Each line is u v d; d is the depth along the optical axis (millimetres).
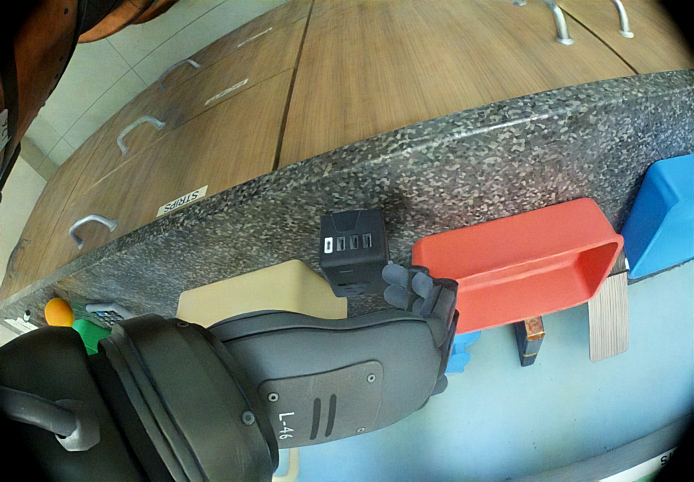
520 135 232
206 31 903
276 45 564
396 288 195
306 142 341
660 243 311
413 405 120
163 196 420
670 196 210
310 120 361
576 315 506
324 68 422
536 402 463
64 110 1043
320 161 282
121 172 574
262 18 762
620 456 278
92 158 810
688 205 284
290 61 486
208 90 581
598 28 269
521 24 321
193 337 78
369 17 476
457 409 515
